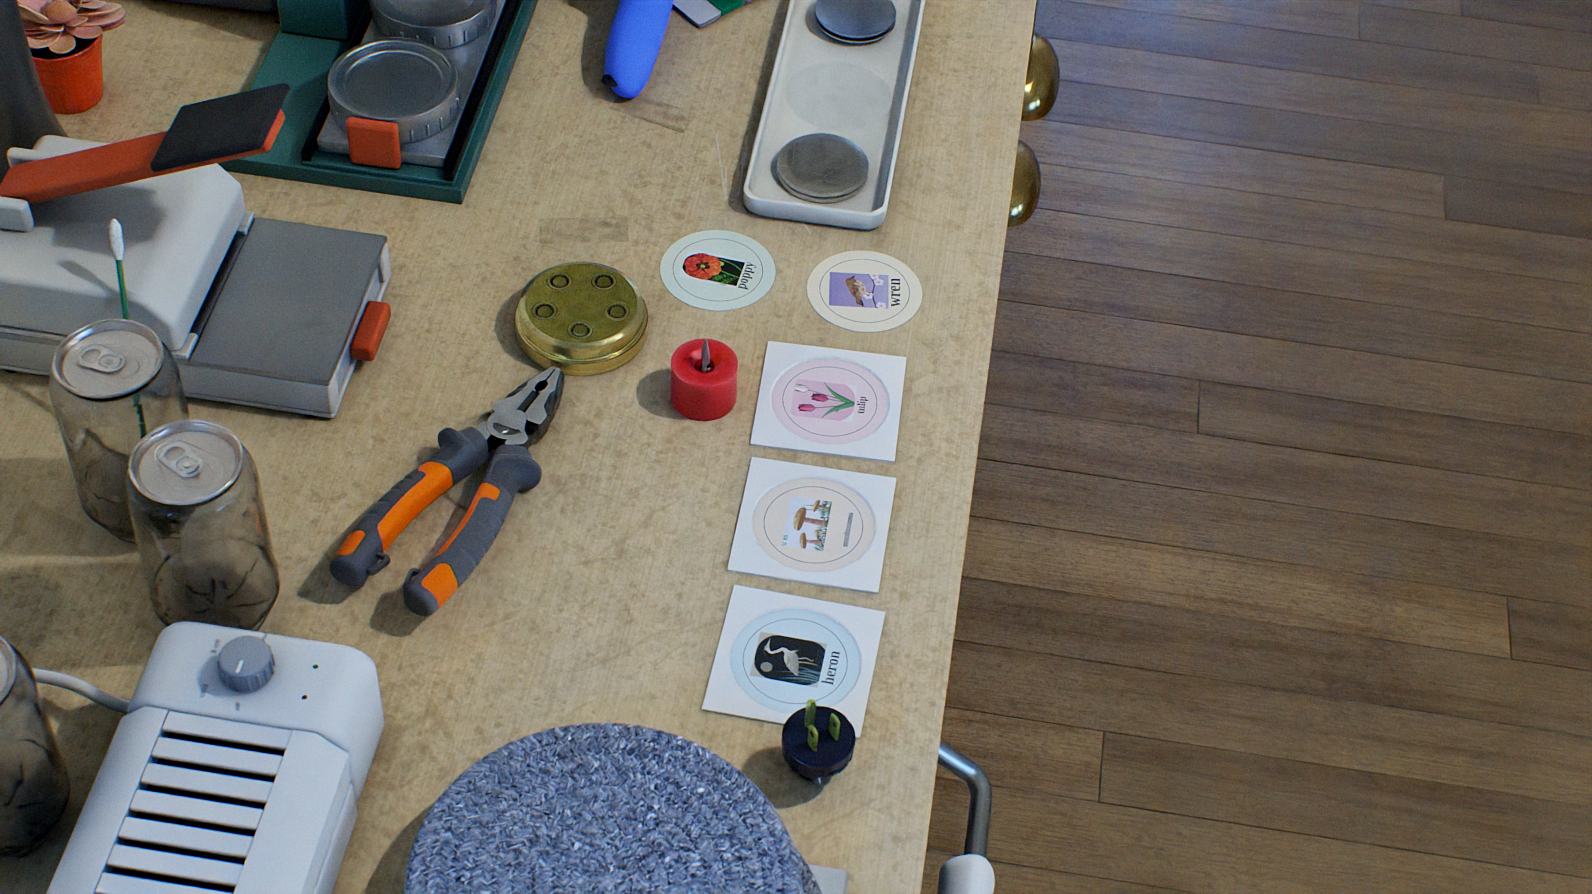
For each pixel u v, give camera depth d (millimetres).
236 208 1295
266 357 1244
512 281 1342
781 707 1146
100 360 1126
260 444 1246
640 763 1080
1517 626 2328
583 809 1062
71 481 1222
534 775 1073
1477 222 2743
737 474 1249
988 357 1320
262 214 1369
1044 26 2957
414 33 1431
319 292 1280
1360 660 2288
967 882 1159
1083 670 2262
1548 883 2123
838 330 1328
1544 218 2754
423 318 1317
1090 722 2220
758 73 1483
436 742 1122
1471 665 2291
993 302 1351
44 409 1255
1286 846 2136
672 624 1178
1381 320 2620
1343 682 2268
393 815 1093
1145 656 2277
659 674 1156
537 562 1201
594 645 1166
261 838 1001
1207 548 2377
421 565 1196
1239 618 2318
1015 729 2210
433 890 1029
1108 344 2571
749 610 1185
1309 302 2634
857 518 1232
